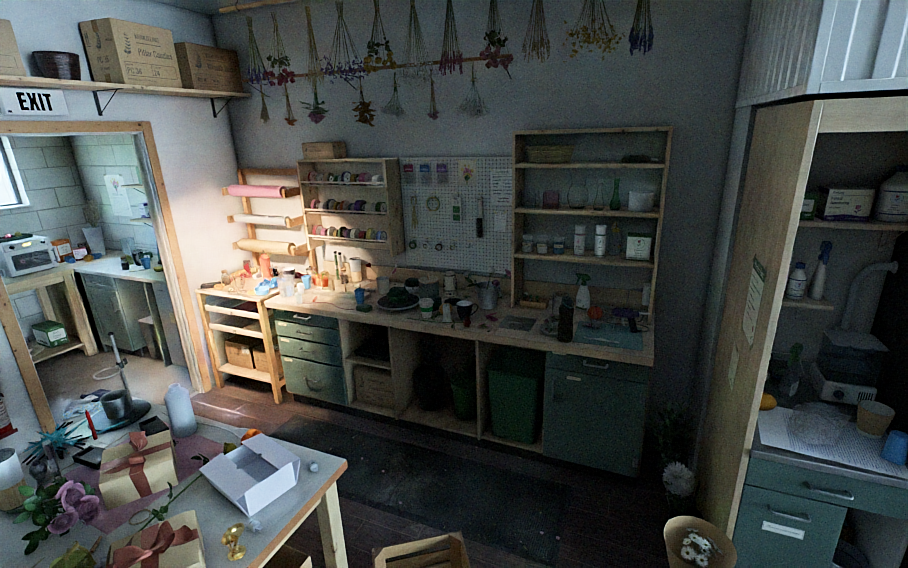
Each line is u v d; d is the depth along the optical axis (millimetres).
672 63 2460
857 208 1688
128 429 1891
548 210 2705
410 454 2979
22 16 2491
